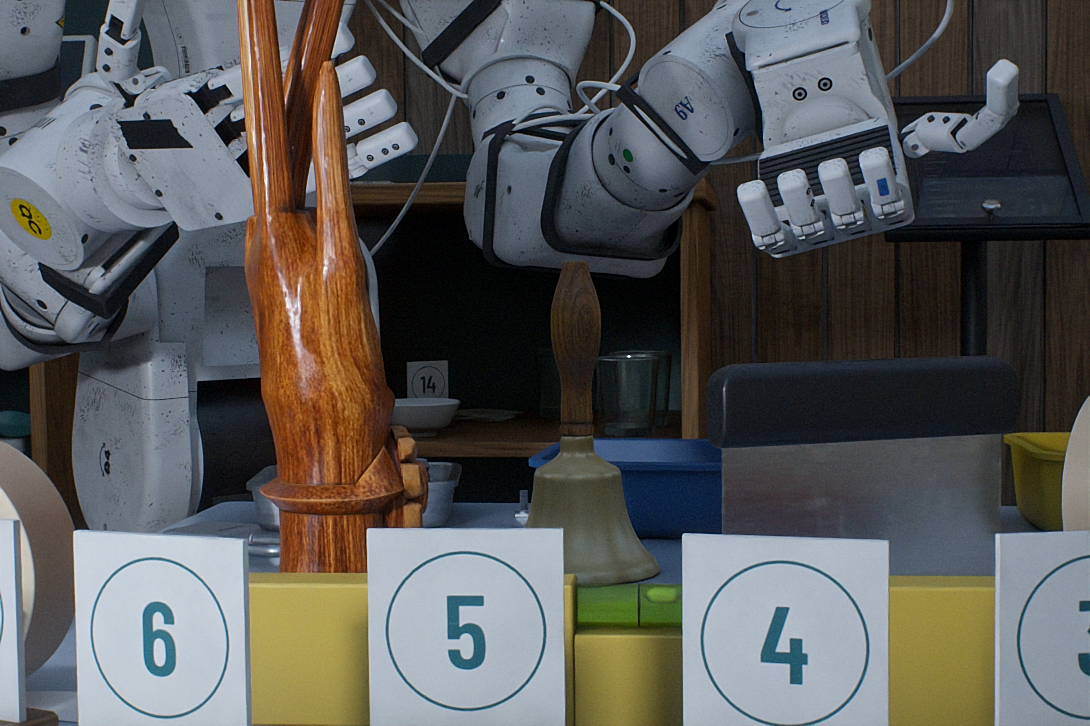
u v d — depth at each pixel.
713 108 1.065
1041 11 2.377
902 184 0.887
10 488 0.611
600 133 1.187
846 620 0.464
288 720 0.594
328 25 0.675
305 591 0.591
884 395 0.772
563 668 0.489
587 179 1.191
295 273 0.661
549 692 0.490
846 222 0.846
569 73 1.442
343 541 0.663
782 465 0.767
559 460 0.871
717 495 0.969
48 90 1.288
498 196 1.293
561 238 1.237
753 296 2.466
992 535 0.807
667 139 1.106
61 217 0.975
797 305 2.444
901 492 0.789
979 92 2.394
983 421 0.792
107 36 0.886
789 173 0.827
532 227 1.245
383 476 0.669
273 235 0.660
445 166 2.408
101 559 0.492
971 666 0.571
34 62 1.263
